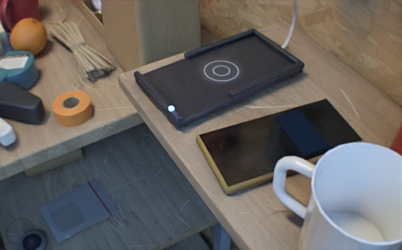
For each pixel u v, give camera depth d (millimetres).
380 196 306
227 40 499
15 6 758
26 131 591
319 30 519
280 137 392
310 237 277
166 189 1007
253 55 486
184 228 927
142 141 1122
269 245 321
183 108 420
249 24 658
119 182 1023
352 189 317
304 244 292
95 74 684
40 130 592
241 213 344
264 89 450
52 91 657
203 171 377
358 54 473
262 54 487
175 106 422
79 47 719
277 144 386
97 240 904
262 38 505
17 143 573
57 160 1046
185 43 608
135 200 984
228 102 429
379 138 403
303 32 550
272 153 378
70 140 584
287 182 367
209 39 756
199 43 621
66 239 903
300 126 402
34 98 588
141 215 953
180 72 463
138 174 1041
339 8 471
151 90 432
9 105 584
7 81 621
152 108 439
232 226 336
